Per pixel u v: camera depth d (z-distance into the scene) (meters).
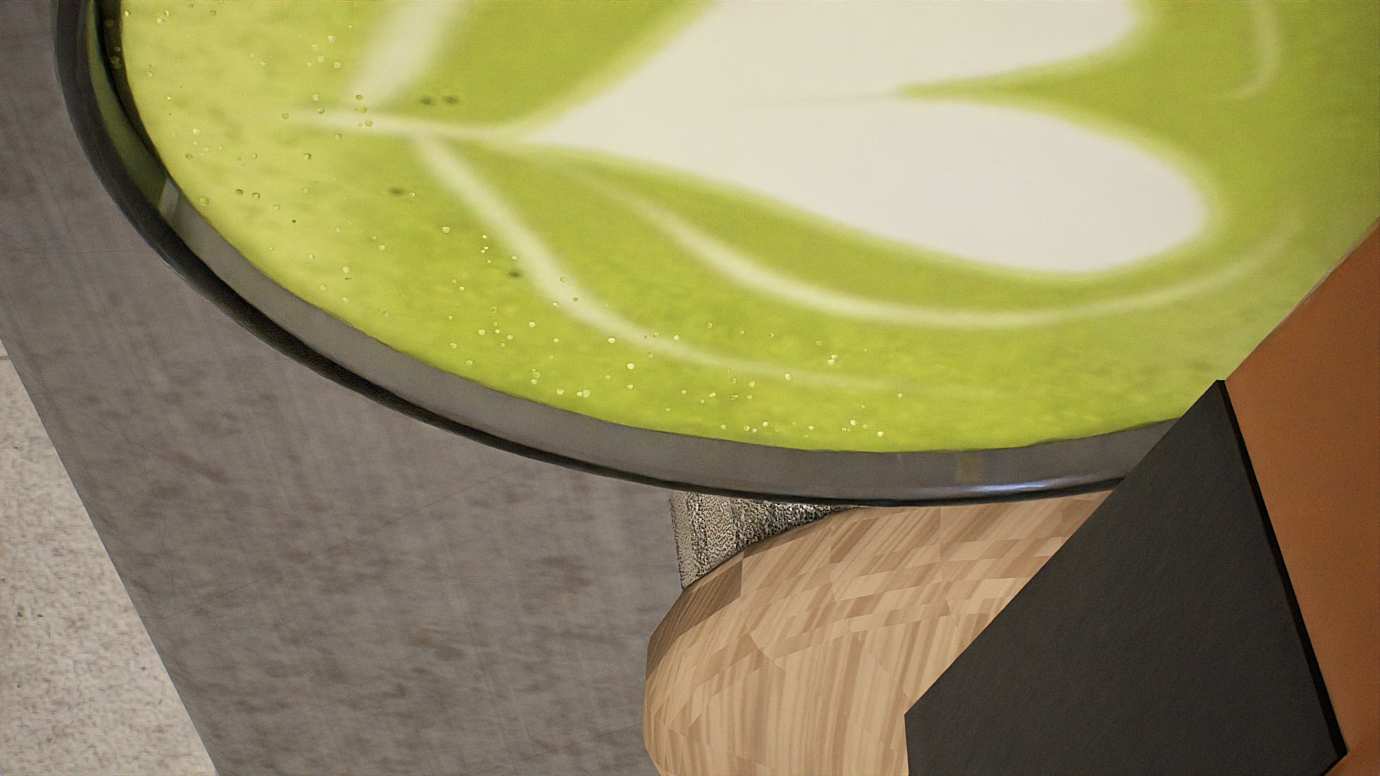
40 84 0.360
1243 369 0.070
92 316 0.399
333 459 0.424
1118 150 0.199
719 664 0.384
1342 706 0.058
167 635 0.469
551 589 0.451
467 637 0.464
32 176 0.374
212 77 0.197
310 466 0.426
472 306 0.217
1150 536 0.069
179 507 0.437
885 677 0.377
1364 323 0.066
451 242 0.211
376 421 0.416
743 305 0.215
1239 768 0.060
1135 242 0.207
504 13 0.191
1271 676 0.061
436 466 0.425
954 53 0.192
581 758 0.495
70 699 0.892
